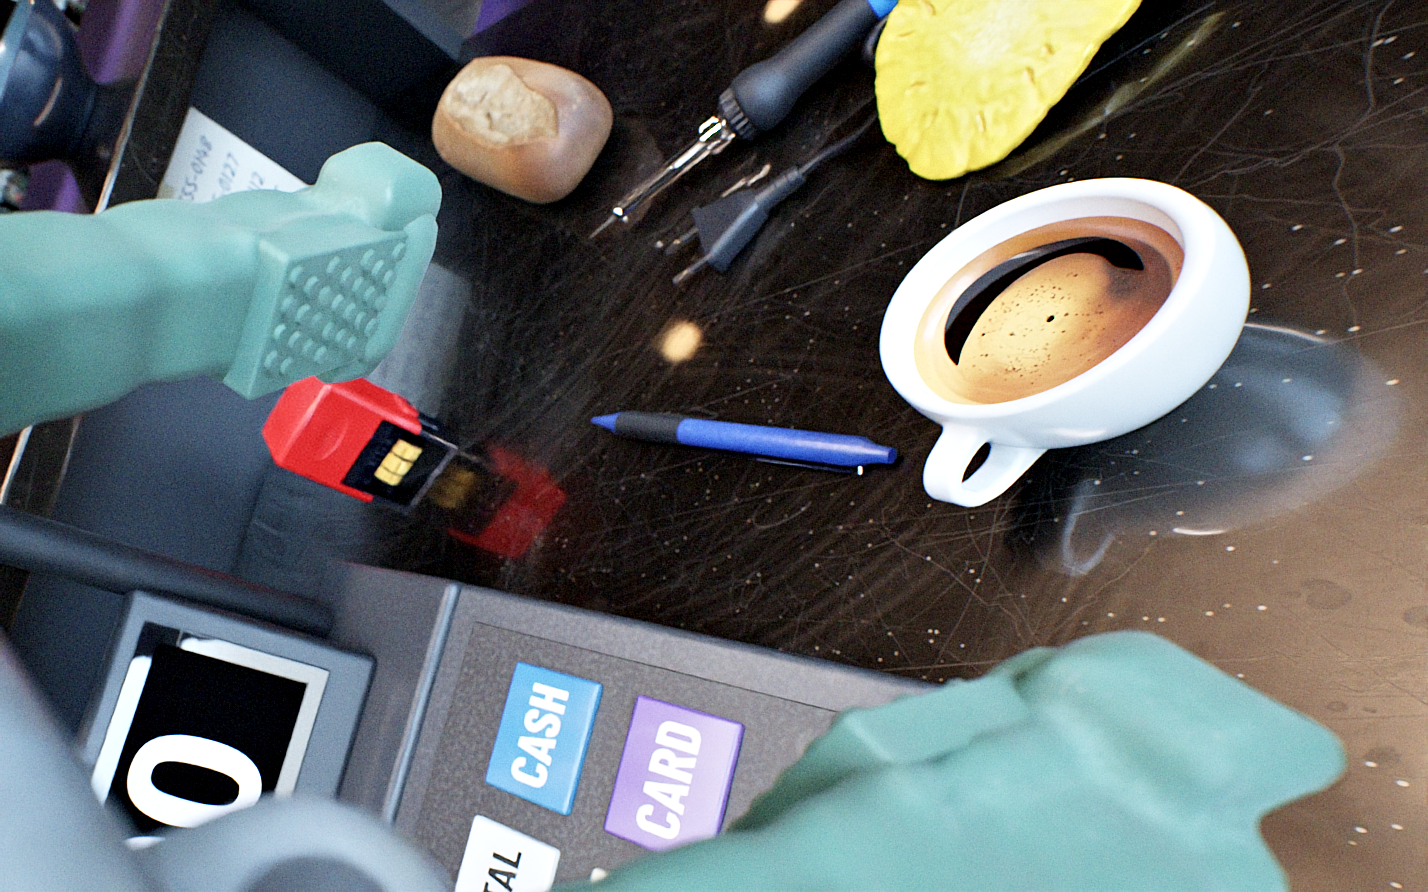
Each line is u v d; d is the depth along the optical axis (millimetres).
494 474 503
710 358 413
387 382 618
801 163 408
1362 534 254
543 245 531
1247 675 256
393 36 667
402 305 148
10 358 96
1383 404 260
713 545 383
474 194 603
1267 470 267
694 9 492
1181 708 86
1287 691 252
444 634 386
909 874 70
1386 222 273
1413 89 282
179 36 549
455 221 612
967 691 90
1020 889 74
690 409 413
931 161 353
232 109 687
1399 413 258
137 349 112
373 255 134
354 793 396
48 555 371
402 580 414
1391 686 244
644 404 435
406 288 146
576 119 485
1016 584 296
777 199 403
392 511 569
